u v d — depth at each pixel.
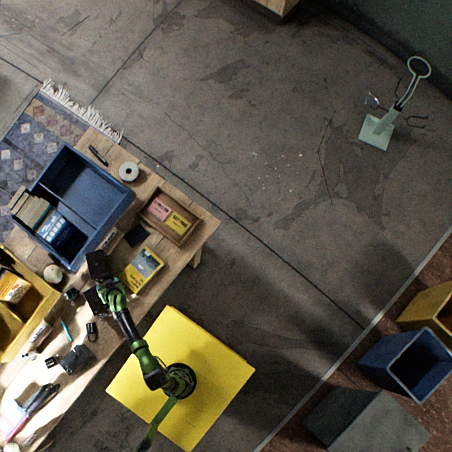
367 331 2.183
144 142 2.296
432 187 2.003
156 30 2.185
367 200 2.093
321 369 2.263
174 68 2.201
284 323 2.274
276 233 2.220
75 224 1.673
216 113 2.193
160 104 2.247
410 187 2.031
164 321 1.675
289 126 2.123
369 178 2.073
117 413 2.535
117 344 1.711
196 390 1.685
